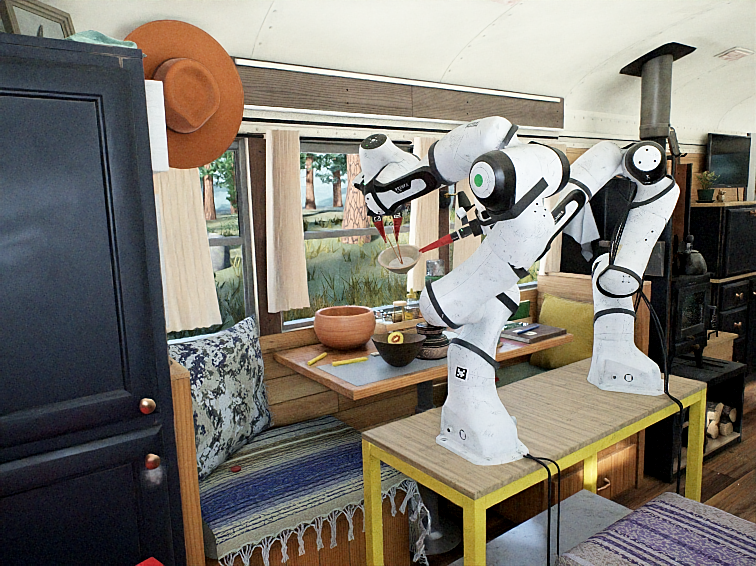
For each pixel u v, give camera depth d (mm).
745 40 2483
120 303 1074
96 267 1048
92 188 1031
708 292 2581
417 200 2137
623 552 1201
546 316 2463
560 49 2243
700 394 1649
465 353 1266
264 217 1846
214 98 1513
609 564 1166
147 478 1134
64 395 1039
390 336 1727
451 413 1291
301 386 1993
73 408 1042
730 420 2729
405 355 1632
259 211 1834
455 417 1279
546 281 2629
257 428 1763
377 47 1907
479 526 1099
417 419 1454
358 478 1514
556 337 1982
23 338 993
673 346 2478
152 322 1115
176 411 1204
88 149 1021
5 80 933
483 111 2317
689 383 1662
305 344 1985
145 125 1083
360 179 1537
